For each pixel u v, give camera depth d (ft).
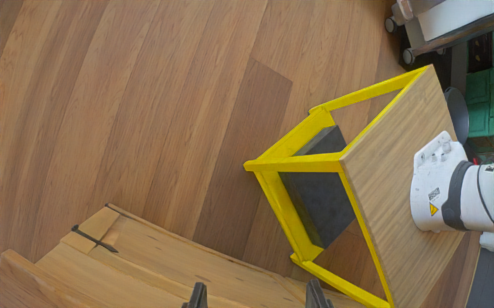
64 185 3.410
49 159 3.358
